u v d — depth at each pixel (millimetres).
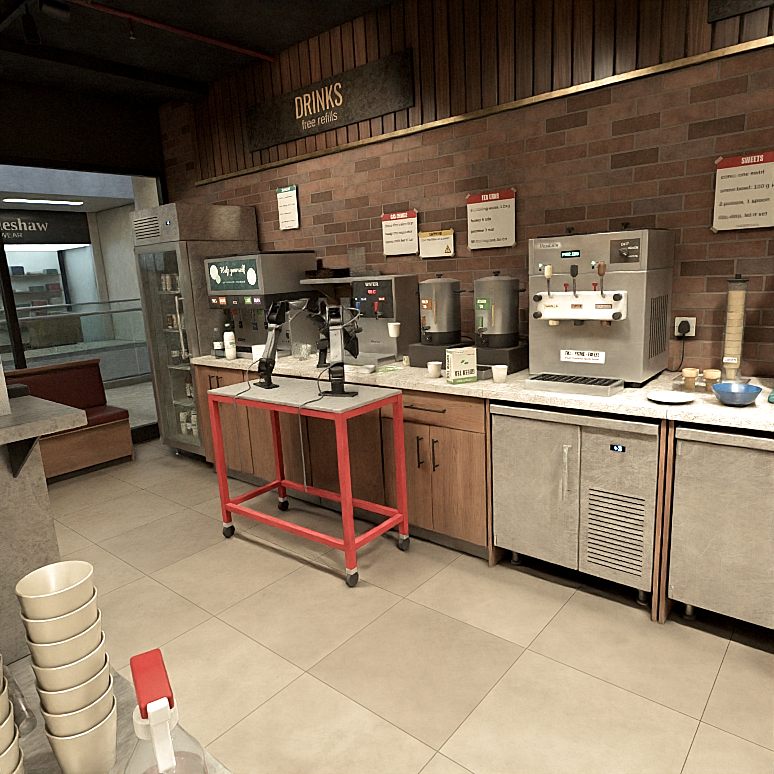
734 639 2185
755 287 2498
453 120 3248
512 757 1719
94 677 635
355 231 3918
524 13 2885
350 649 2250
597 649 2172
